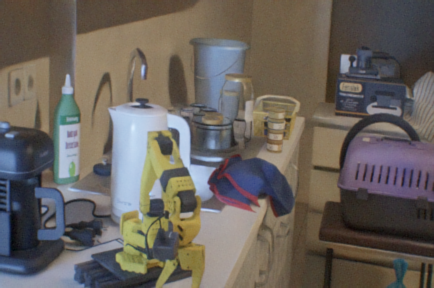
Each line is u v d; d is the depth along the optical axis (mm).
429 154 3152
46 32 2274
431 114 3790
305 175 5702
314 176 3934
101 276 1566
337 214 3440
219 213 2103
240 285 2012
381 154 3176
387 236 3211
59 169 2231
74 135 2242
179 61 3550
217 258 1791
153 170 1521
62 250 1726
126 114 1912
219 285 1645
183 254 1399
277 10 5552
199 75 3282
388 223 3203
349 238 3229
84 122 2408
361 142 3252
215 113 2722
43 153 1645
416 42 5557
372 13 5596
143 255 1595
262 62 5639
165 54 3297
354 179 3199
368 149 3193
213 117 2659
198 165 2548
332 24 5674
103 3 2491
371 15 5600
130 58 2550
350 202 3220
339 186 3225
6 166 1580
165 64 3310
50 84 2323
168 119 1962
